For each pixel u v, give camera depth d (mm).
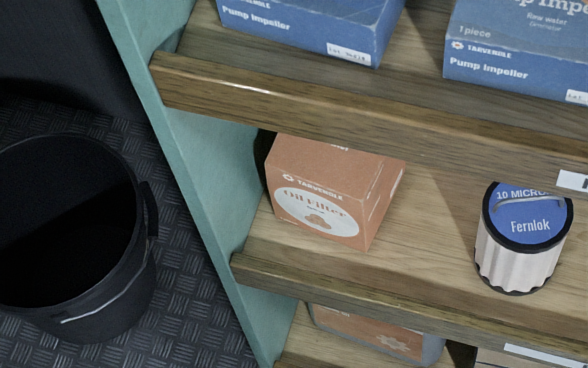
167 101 710
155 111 731
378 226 1028
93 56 1564
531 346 934
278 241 1037
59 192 1557
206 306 1569
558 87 653
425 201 1040
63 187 1550
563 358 935
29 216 1559
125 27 634
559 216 891
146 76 686
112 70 1587
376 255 1019
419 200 1042
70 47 1561
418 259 1012
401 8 707
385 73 692
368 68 695
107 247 1628
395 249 1020
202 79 665
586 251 998
